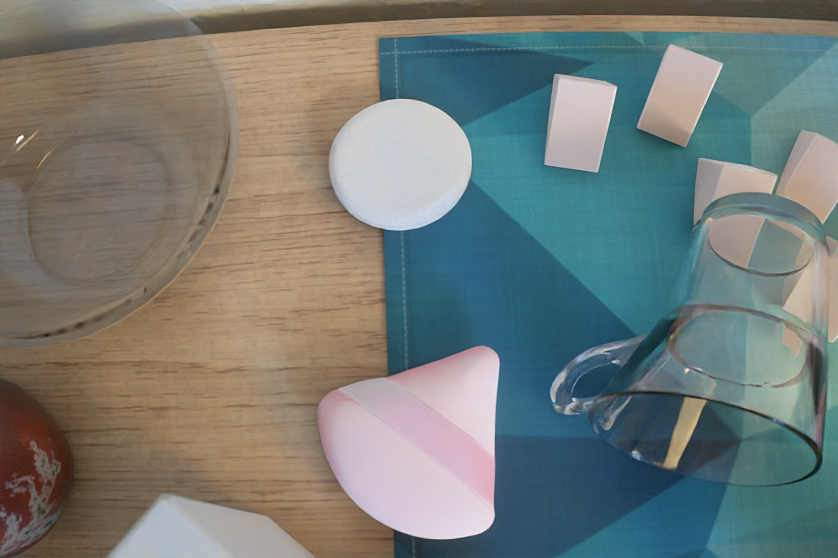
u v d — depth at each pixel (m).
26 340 0.363
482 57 0.390
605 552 0.332
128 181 0.381
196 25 0.427
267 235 0.372
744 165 0.359
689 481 0.338
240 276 0.367
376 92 0.389
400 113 0.372
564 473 0.341
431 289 0.362
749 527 0.333
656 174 0.373
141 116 0.389
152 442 0.350
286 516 0.341
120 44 0.401
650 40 0.391
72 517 0.342
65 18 0.409
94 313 0.365
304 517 0.341
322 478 0.345
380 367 0.356
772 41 0.390
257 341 0.360
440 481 0.321
